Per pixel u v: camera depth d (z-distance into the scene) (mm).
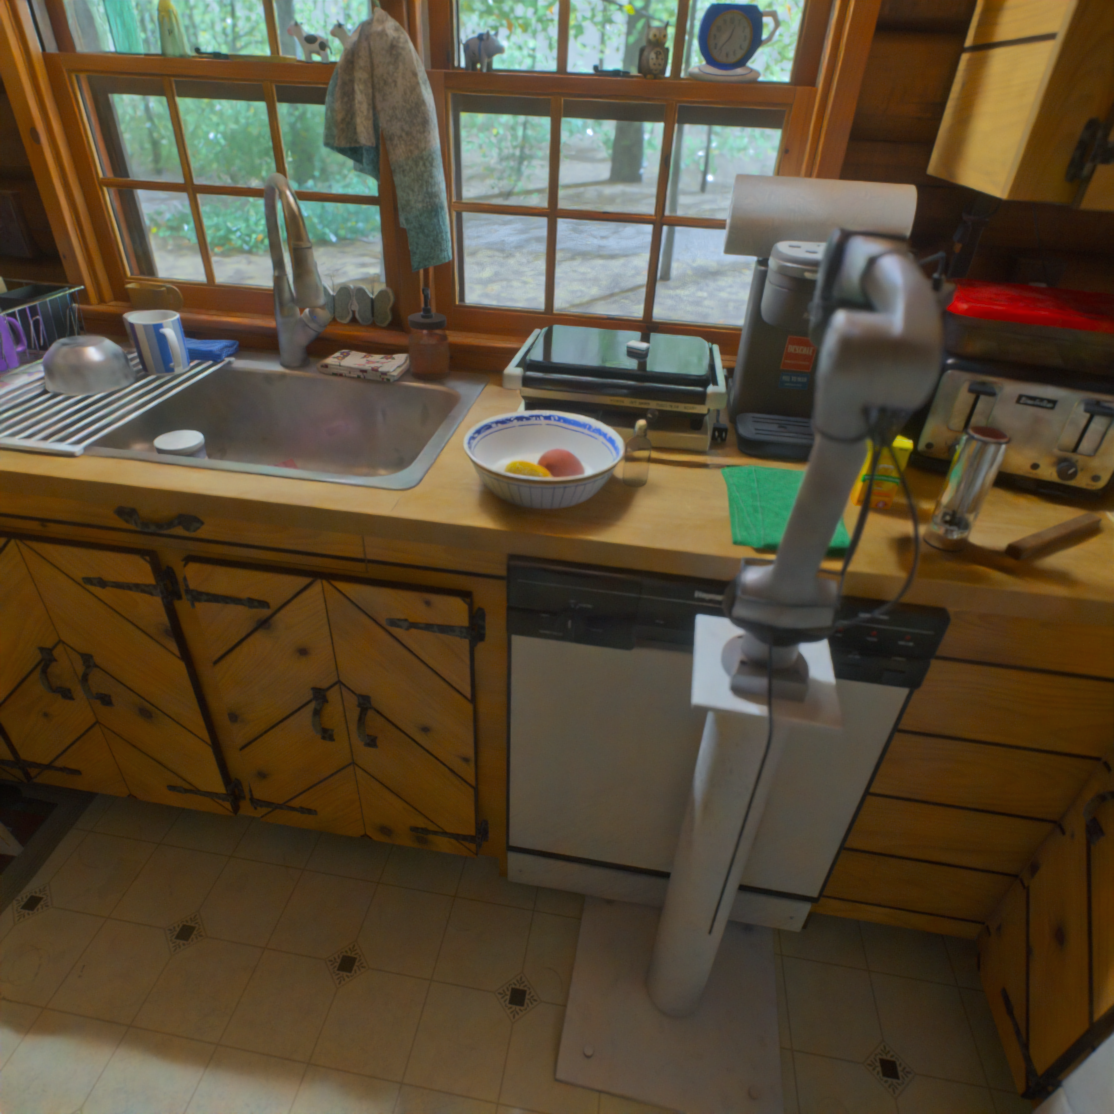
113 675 1278
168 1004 1276
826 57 1141
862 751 1082
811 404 1250
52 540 1132
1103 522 1051
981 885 1250
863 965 1383
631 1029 1261
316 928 1400
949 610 955
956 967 1387
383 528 999
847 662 972
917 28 1117
